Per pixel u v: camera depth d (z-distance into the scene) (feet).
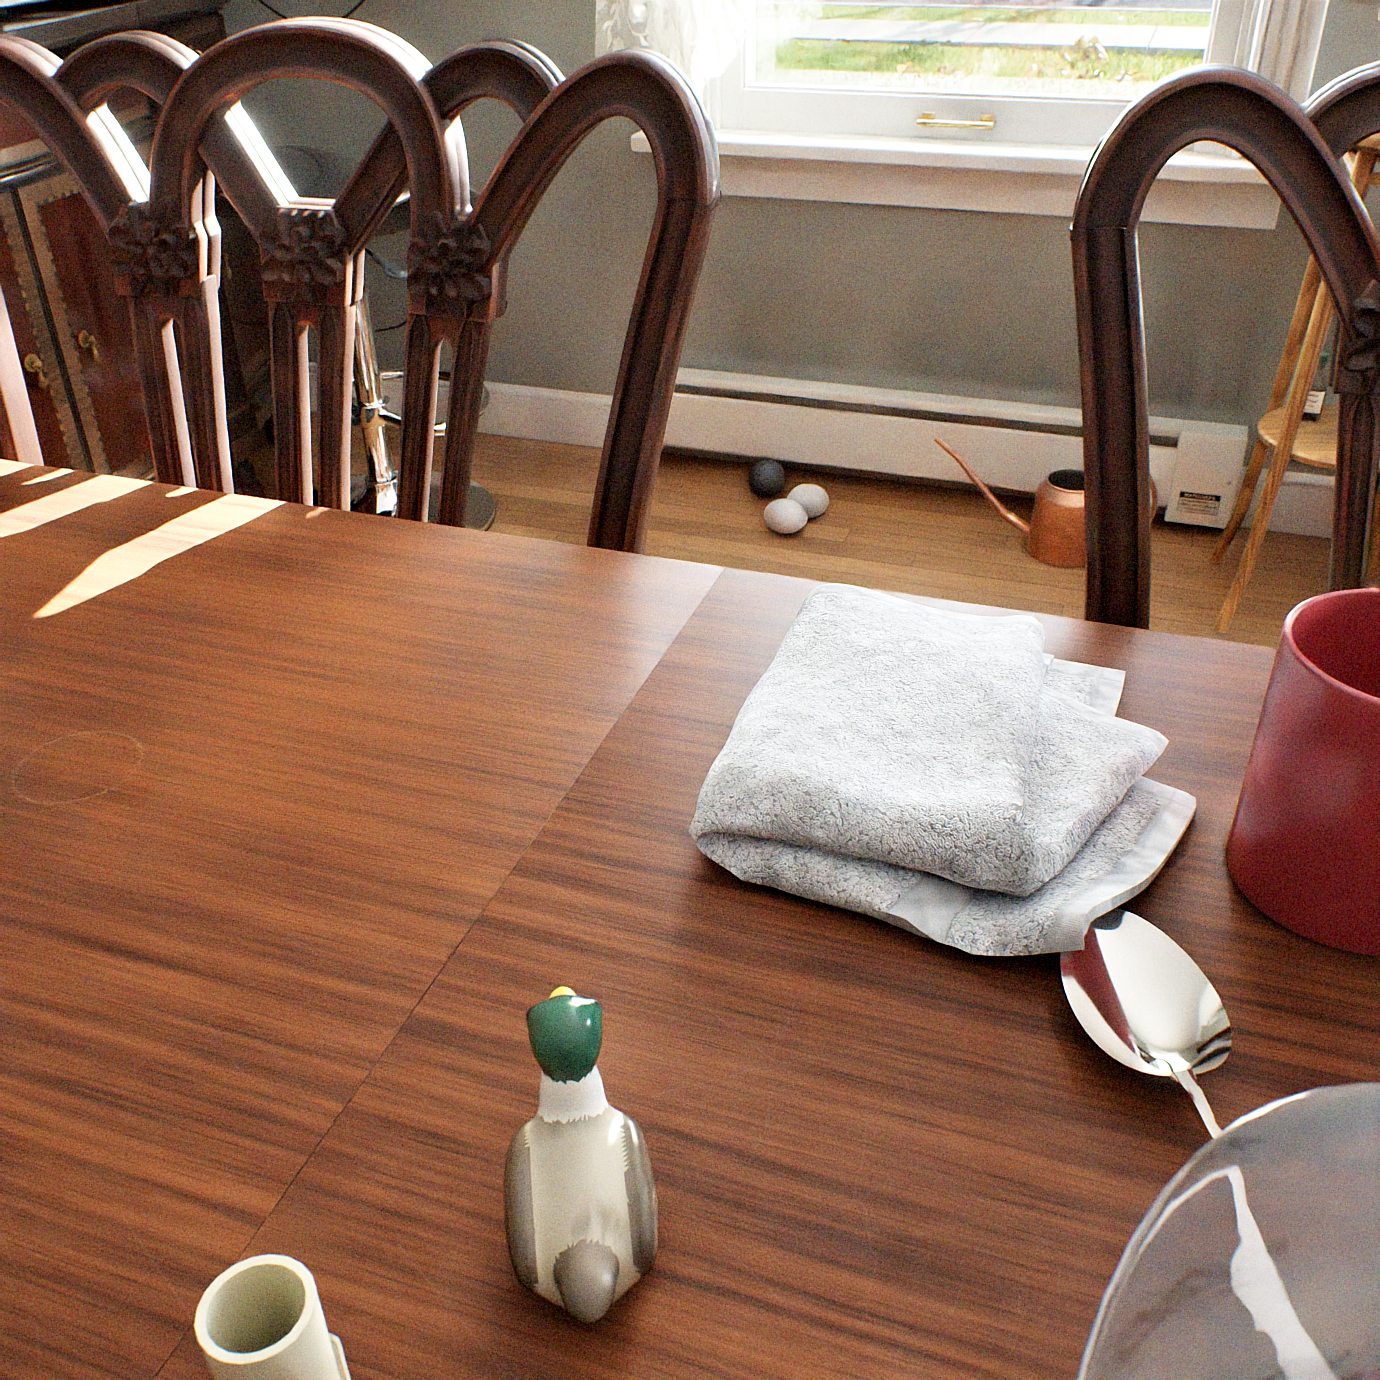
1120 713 1.897
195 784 1.798
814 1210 1.230
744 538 8.066
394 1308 1.157
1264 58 6.792
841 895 1.538
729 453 8.955
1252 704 1.910
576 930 1.547
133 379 7.233
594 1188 1.139
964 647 1.864
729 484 8.724
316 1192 1.257
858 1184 1.253
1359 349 2.160
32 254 6.429
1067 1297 1.154
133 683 2.014
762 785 1.579
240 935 1.551
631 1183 1.148
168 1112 1.339
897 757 1.634
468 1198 1.248
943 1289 1.162
